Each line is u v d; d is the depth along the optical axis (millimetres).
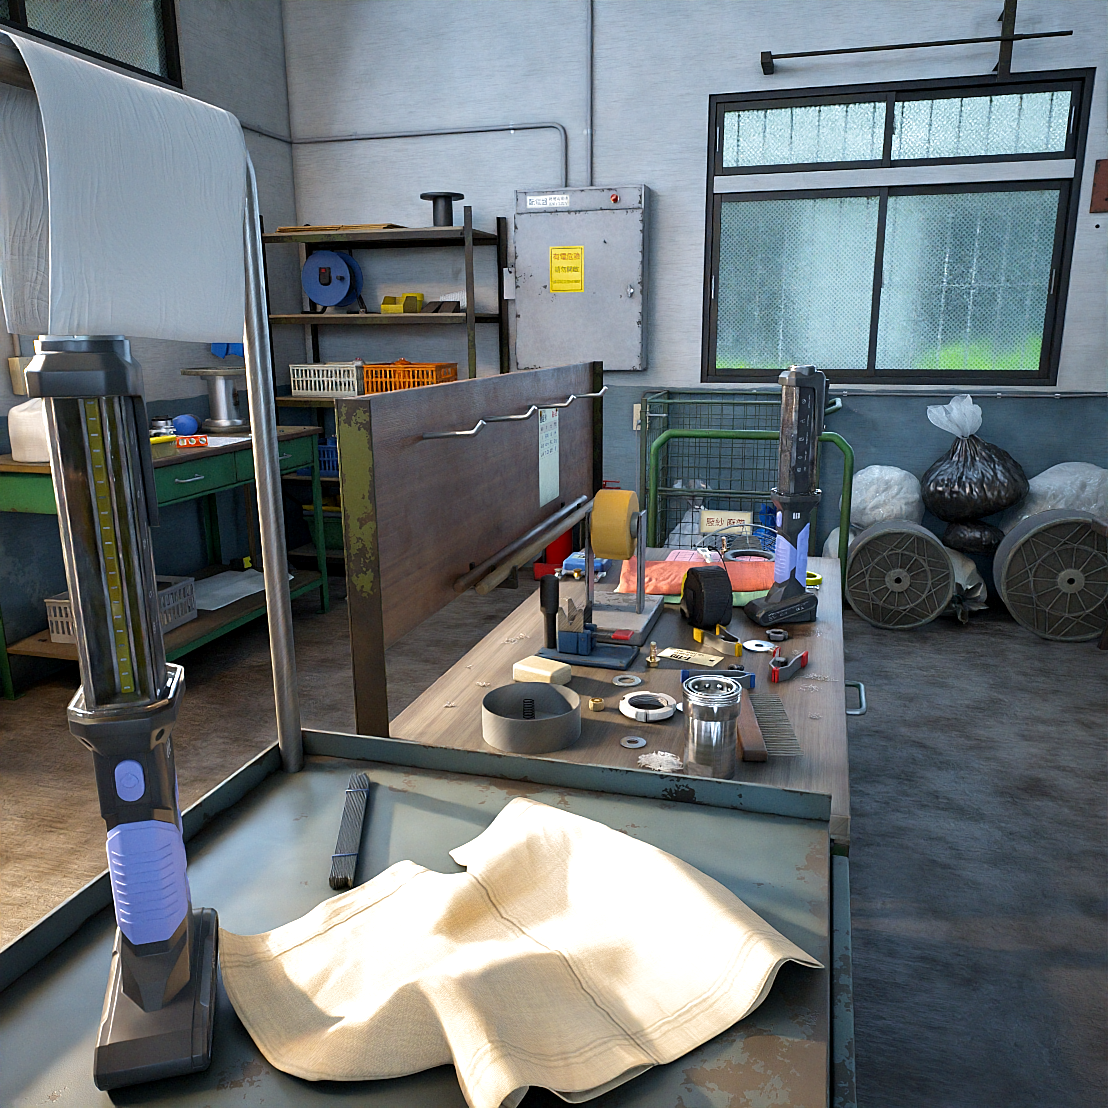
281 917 568
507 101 4234
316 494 3863
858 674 3265
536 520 1380
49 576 3281
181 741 2768
